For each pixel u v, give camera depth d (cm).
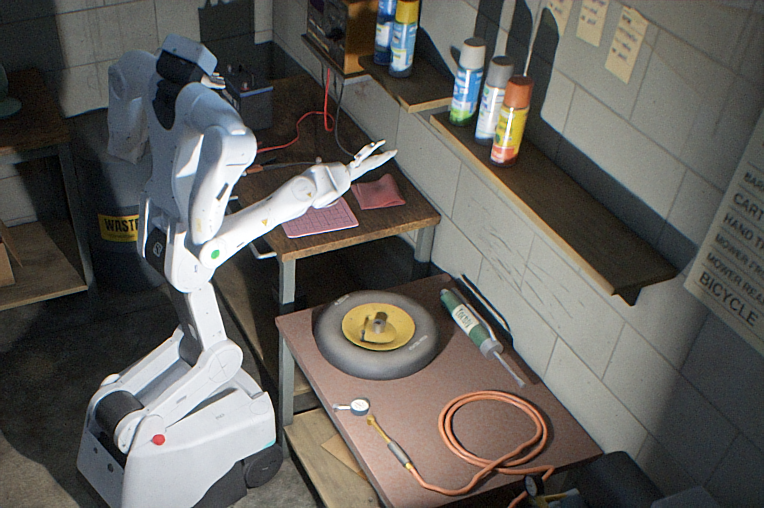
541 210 205.8
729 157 169.0
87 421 290.4
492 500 283.2
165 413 276.9
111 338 366.8
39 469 320.7
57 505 309.6
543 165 218.3
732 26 160.0
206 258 221.2
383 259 329.9
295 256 269.8
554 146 217.2
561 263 228.2
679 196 183.8
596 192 207.6
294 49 351.3
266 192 289.8
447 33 246.7
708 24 164.7
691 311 190.0
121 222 359.1
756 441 183.4
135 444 273.5
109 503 293.0
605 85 194.6
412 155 285.9
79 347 363.7
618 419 224.8
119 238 365.3
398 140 291.8
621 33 185.6
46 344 365.4
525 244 240.9
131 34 348.2
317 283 358.1
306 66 345.0
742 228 170.5
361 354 249.0
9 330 371.8
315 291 354.8
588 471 192.9
